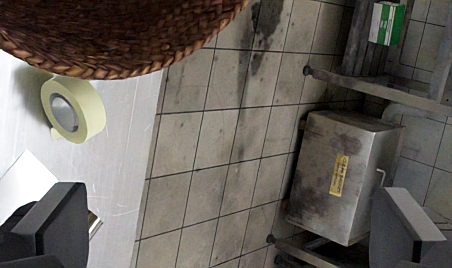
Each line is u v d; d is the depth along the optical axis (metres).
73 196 0.147
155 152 1.946
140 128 0.624
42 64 0.311
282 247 2.620
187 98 1.991
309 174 2.575
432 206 2.876
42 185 0.538
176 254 2.188
